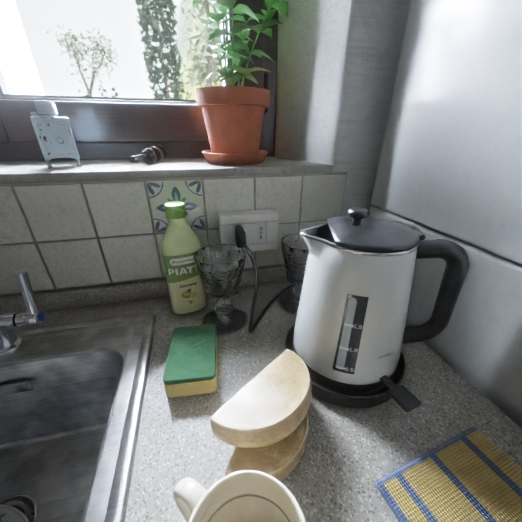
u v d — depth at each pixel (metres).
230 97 0.481
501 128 0.327
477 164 0.359
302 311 0.371
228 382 0.387
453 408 0.351
